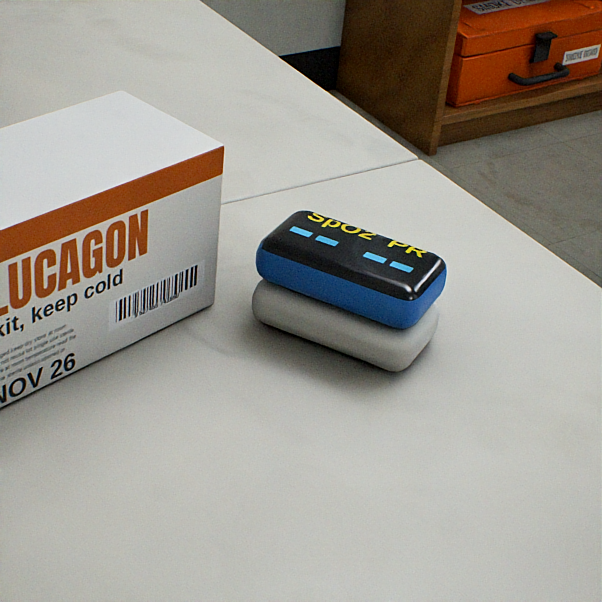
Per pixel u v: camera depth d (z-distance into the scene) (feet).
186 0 2.194
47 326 1.245
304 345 1.388
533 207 7.975
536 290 1.526
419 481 1.222
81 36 2.024
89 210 1.218
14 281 1.186
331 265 1.327
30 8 2.098
